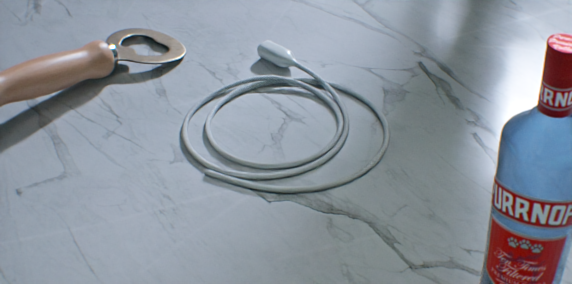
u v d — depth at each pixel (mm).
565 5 680
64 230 483
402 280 450
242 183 509
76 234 480
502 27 652
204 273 456
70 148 542
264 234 479
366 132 550
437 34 644
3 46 643
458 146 538
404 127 554
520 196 355
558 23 657
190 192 508
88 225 486
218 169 519
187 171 523
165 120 564
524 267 375
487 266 394
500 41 636
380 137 546
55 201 503
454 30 649
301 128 555
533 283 380
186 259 465
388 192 505
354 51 626
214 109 567
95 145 544
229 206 498
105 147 542
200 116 567
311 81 592
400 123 557
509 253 375
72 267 460
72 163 530
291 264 461
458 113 565
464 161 526
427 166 523
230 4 684
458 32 646
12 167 528
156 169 525
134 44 639
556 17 665
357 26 654
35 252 469
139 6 685
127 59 603
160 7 683
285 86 592
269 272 456
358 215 490
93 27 661
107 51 591
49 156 536
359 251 467
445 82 594
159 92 589
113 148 541
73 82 578
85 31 657
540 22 658
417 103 574
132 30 645
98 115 570
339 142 537
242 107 574
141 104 578
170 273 456
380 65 611
